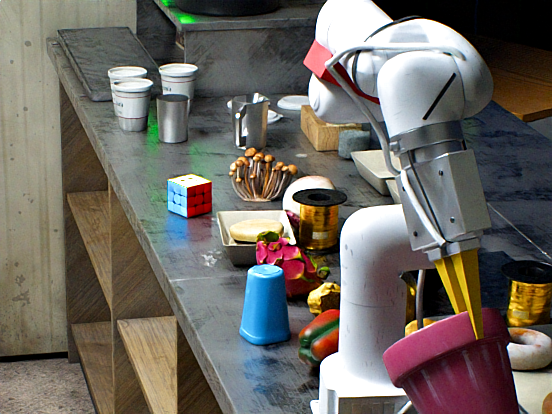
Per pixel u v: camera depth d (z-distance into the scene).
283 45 3.469
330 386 1.887
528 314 2.219
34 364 4.378
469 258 1.668
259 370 2.116
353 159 2.922
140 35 4.075
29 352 4.365
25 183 4.189
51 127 4.148
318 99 1.918
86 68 3.649
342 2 1.864
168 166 2.990
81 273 4.291
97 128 3.241
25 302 4.310
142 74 3.286
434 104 1.667
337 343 2.076
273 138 3.169
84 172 4.190
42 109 4.126
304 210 2.536
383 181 2.789
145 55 3.768
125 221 3.300
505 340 1.723
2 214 4.207
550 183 2.888
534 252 2.543
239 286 2.405
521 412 1.947
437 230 1.686
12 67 4.071
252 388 2.063
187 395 2.619
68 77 3.652
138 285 3.357
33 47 4.063
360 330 1.878
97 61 3.712
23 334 4.342
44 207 4.223
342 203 2.521
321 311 2.251
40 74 4.091
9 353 4.354
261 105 3.063
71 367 4.359
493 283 2.413
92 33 4.004
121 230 3.305
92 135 3.242
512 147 3.108
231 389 2.060
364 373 1.896
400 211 1.855
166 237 2.615
